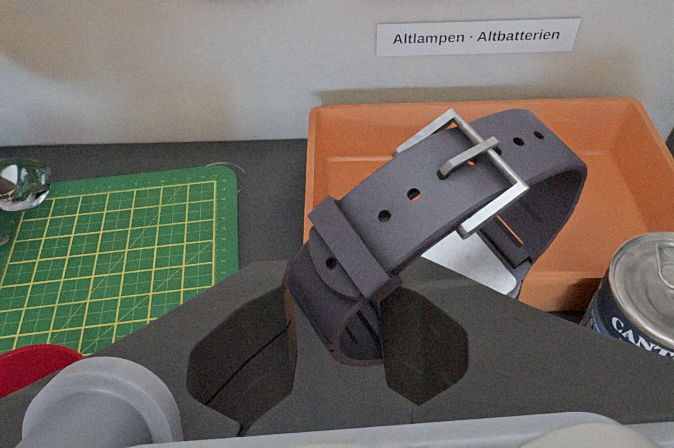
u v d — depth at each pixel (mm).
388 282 105
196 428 73
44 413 63
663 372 77
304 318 468
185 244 518
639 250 364
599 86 574
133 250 515
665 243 366
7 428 76
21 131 608
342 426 409
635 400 71
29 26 520
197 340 99
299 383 431
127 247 518
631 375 77
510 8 512
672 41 538
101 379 62
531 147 118
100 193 564
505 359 84
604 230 515
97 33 526
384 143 574
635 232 513
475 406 73
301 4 507
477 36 530
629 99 547
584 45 540
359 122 558
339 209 112
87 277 497
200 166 590
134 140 618
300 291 123
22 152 612
